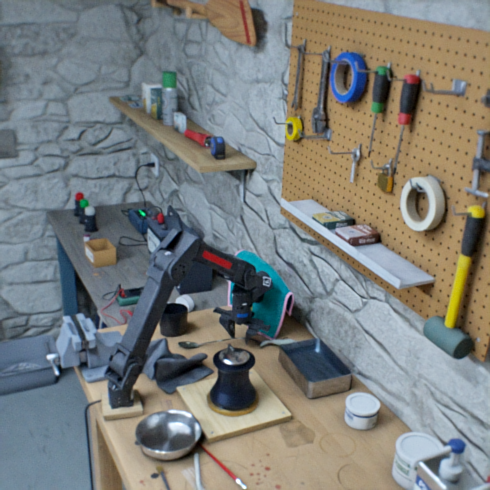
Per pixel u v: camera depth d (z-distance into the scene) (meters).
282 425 1.634
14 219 3.090
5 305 3.245
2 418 2.959
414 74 1.400
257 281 1.814
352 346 1.846
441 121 1.351
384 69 1.446
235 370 1.581
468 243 1.290
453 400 1.498
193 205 2.798
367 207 1.631
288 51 1.895
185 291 2.459
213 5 2.114
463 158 1.312
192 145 2.314
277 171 2.074
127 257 2.724
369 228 1.615
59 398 3.114
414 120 1.424
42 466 2.708
